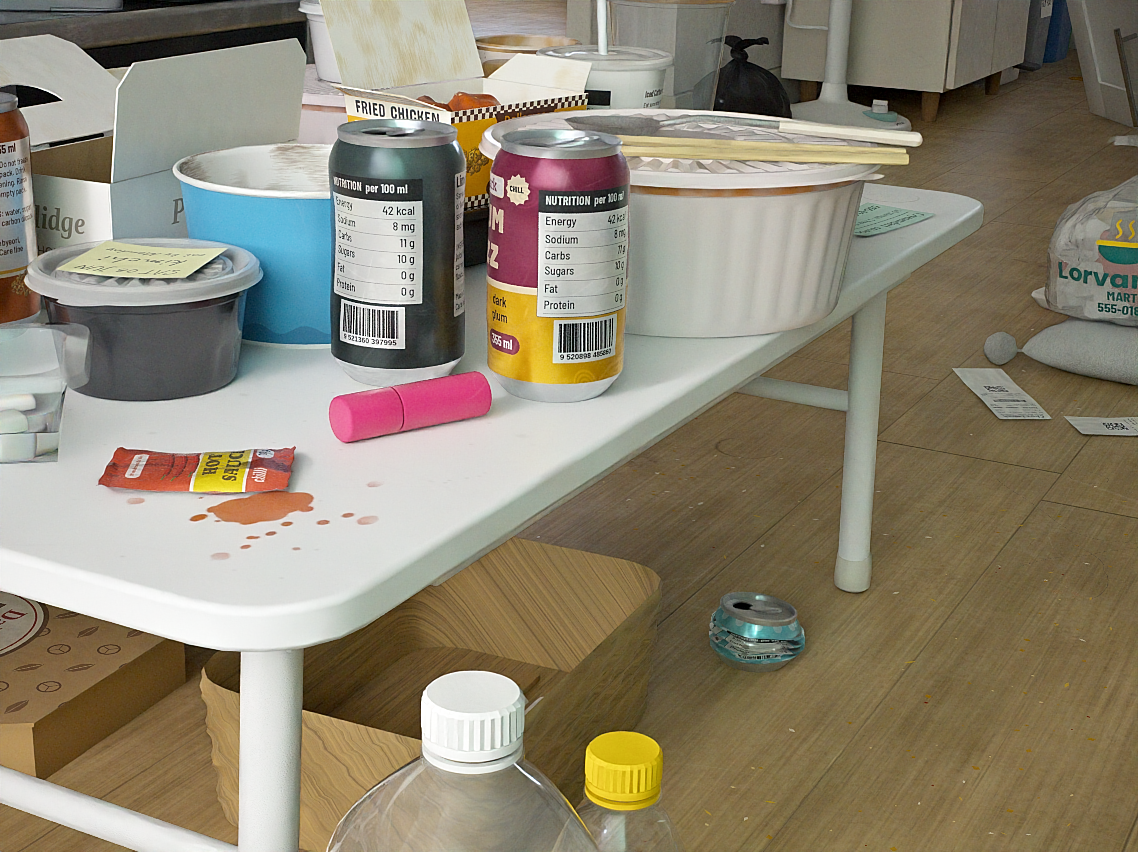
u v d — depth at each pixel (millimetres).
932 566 1489
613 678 1140
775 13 3896
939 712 1239
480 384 806
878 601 1417
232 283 822
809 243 956
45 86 1074
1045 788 1143
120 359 814
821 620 1380
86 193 939
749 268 941
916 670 1301
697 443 1774
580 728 1102
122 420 799
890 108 4038
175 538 669
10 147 883
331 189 839
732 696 1254
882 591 1436
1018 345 2154
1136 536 1566
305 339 913
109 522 682
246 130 1027
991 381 2000
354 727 998
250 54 1008
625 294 840
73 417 801
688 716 1223
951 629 1370
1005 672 1302
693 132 1038
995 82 4285
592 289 821
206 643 618
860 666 1305
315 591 626
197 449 764
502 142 816
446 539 681
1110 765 1174
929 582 1456
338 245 844
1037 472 1719
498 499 718
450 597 1297
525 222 808
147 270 825
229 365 847
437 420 795
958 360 2084
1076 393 1971
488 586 1284
